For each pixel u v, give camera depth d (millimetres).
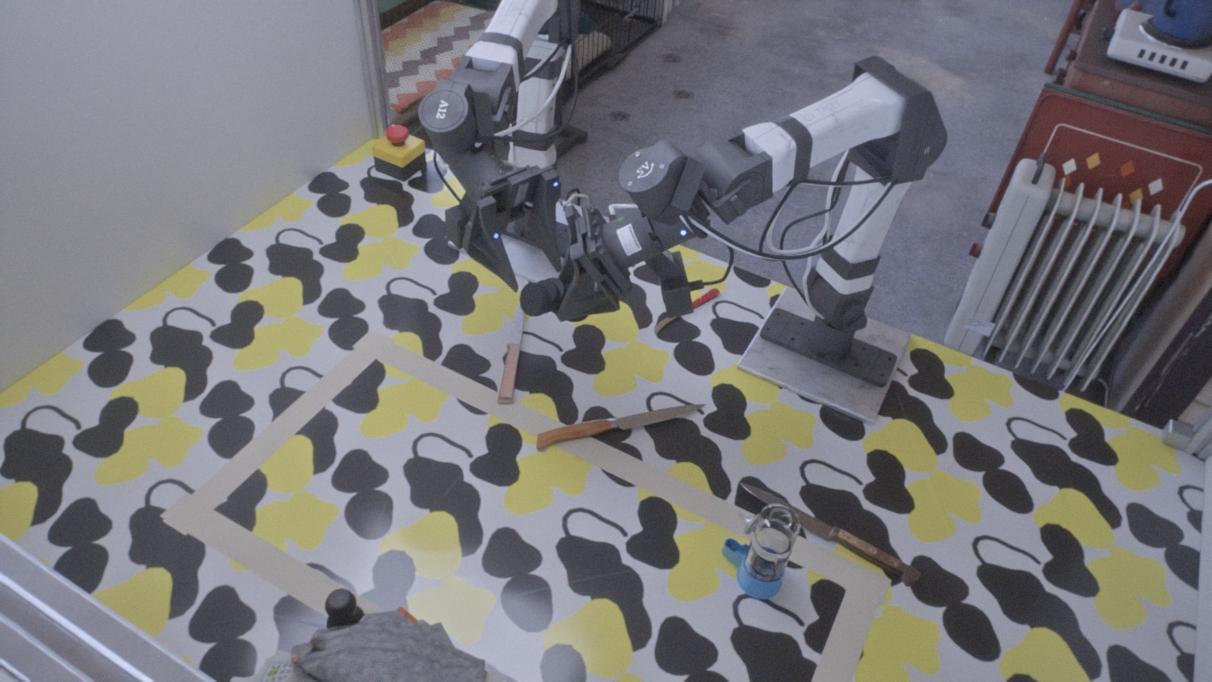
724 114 3416
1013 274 2202
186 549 1028
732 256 1012
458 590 1012
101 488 1080
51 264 1173
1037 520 1131
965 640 1004
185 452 1127
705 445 1188
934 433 1228
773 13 4114
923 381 1300
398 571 1024
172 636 951
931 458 1195
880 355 1305
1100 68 2123
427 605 996
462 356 1279
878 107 970
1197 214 2147
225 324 1297
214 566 1014
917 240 2904
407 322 1323
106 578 995
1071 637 1015
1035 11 4325
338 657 841
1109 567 1086
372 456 1141
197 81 1270
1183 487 1185
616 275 978
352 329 1306
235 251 1417
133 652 269
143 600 979
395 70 2539
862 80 993
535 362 1280
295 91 1452
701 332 1347
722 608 1015
